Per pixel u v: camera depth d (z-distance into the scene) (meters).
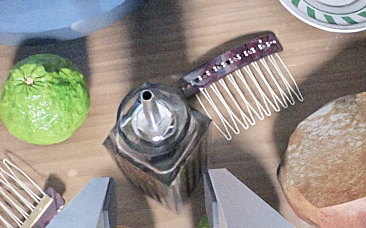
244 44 0.403
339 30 0.397
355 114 0.341
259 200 0.175
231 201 0.176
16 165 0.389
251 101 0.399
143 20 0.423
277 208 0.374
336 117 0.347
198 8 0.425
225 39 0.416
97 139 0.394
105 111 0.400
